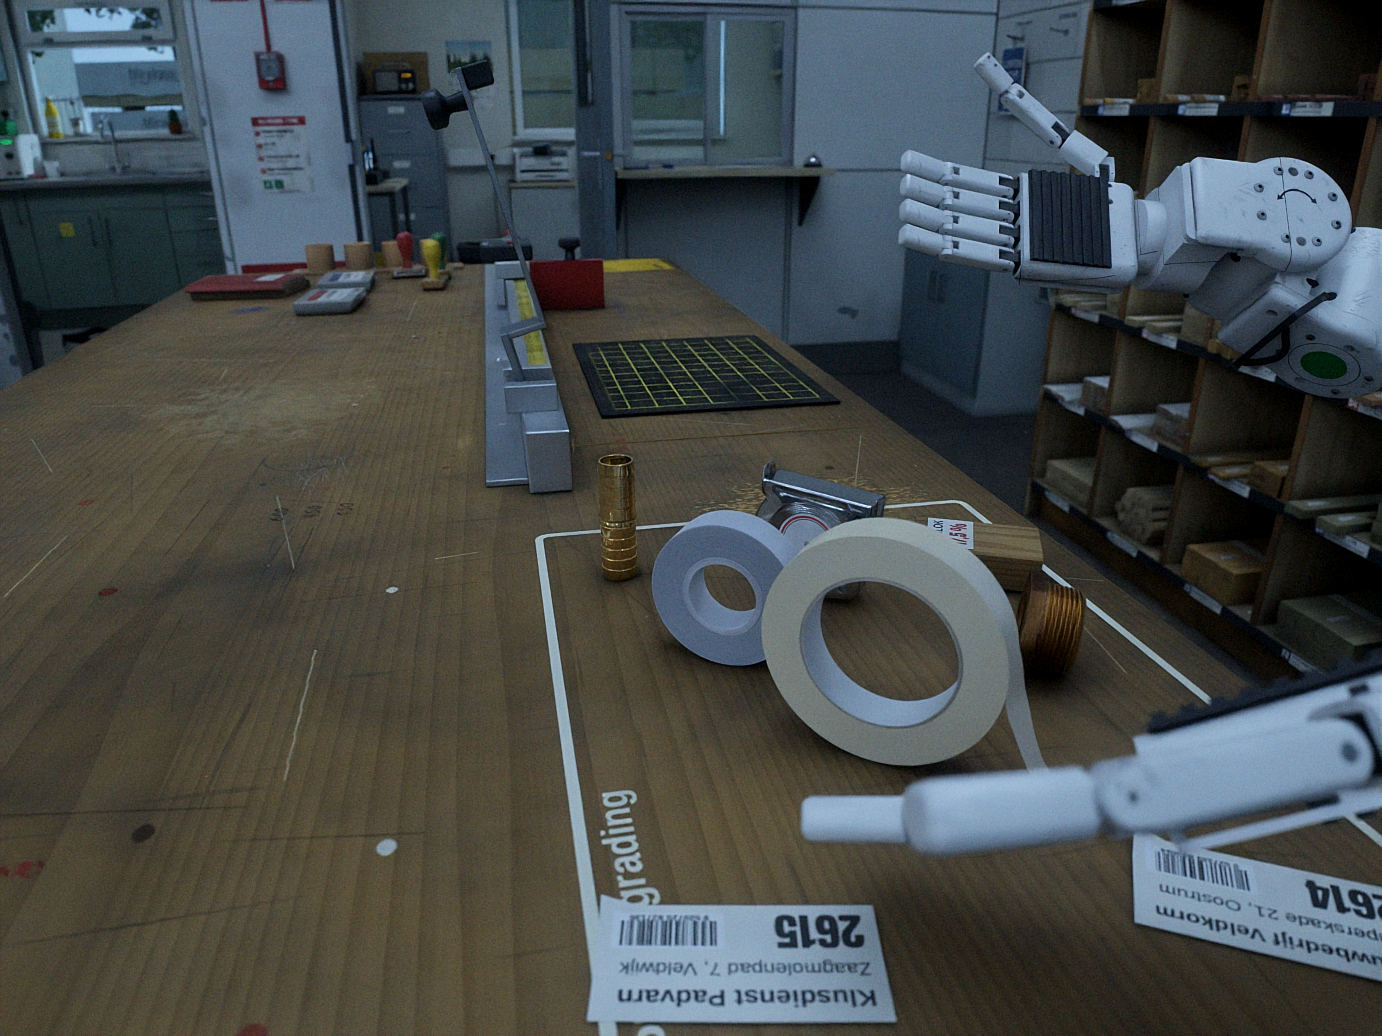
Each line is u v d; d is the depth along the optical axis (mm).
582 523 613
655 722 409
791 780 372
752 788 368
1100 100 2415
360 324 1232
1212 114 2019
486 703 422
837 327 4538
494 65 6189
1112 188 661
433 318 1265
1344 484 1935
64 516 626
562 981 284
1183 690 429
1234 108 1955
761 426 807
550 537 592
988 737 398
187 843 338
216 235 5712
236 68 3616
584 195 3791
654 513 628
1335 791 162
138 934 298
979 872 325
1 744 391
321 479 690
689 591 444
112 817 350
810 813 255
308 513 630
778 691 431
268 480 689
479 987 281
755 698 426
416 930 302
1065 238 645
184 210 5622
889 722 375
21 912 305
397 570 549
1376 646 1804
